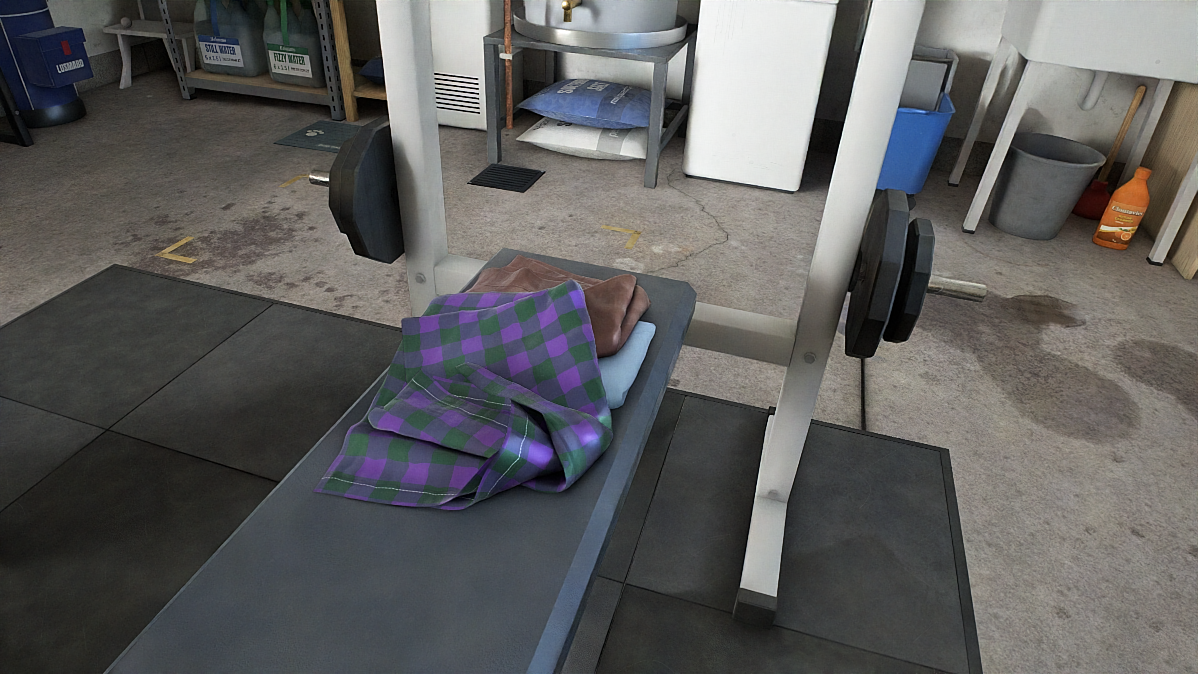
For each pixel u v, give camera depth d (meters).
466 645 0.466
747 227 2.109
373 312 1.627
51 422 1.260
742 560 1.084
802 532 1.136
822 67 2.098
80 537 1.054
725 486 1.214
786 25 2.062
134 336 1.494
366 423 0.625
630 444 0.646
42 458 1.185
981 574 1.086
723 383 1.466
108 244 1.843
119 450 1.212
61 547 1.037
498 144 2.415
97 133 2.548
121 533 1.065
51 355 1.425
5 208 1.999
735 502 1.184
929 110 2.069
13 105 2.342
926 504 1.198
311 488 0.573
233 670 0.442
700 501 1.182
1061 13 1.769
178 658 0.446
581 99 2.391
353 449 0.605
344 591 0.495
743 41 2.121
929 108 2.292
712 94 2.231
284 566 0.509
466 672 0.450
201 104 2.878
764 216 2.182
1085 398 1.479
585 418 0.610
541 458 0.575
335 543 0.529
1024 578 1.083
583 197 2.237
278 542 0.527
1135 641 0.994
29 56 2.421
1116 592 1.066
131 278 1.693
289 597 0.488
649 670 0.928
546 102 2.420
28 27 2.420
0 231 1.879
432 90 0.970
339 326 1.563
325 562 0.514
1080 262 2.028
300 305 1.637
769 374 1.499
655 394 0.715
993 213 2.209
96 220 1.957
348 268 1.792
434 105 0.984
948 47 2.395
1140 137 2.228
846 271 0.891
